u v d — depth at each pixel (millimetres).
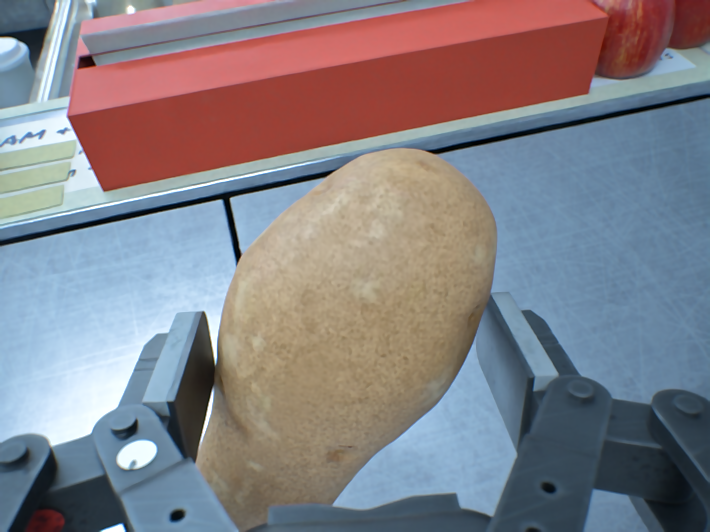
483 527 87
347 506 340
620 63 443
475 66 404
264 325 124
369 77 389
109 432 106
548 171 429
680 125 449
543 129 643
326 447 136
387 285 117
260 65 383
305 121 401
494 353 141
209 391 147
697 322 390
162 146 387
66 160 431
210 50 403
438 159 131
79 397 357
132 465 98
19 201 399
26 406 353
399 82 398
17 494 94
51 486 102
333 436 133
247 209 408
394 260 117
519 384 123
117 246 394
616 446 107
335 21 446
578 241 409
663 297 396
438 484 346
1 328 370
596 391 111
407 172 122
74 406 355
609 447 108
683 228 416
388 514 91
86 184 409
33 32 2954
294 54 391
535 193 422
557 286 396
